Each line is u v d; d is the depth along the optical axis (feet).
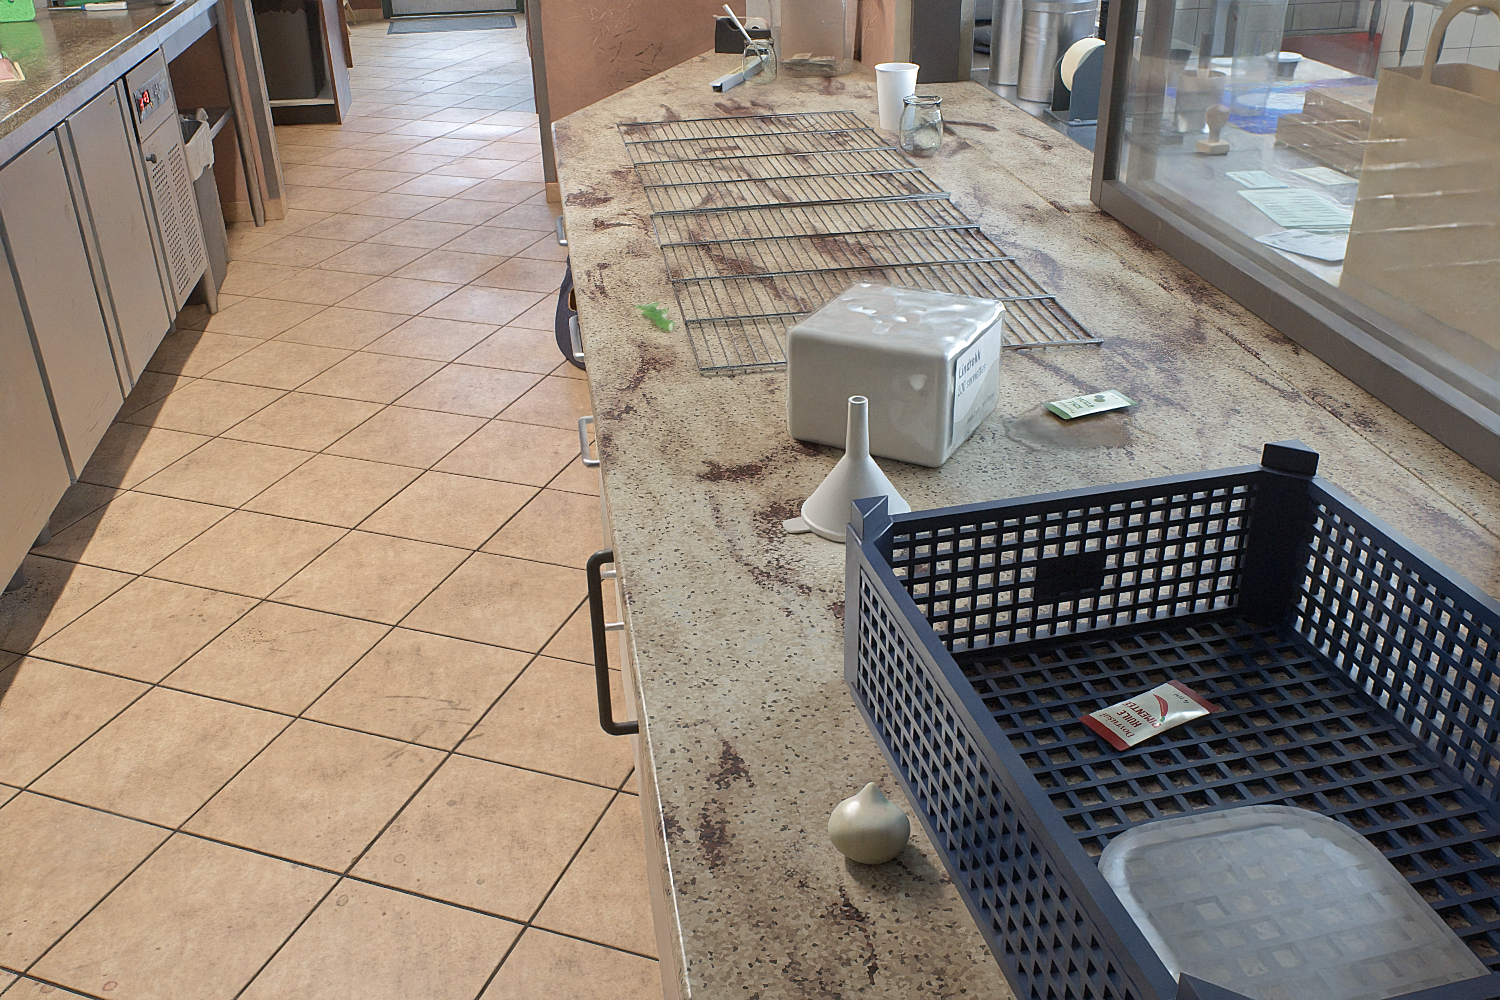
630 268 5.250
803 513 3.405
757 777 2.540
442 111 22.220
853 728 2.665
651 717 2.710
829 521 3.326
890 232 5.546
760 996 2.080
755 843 2.381
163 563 9.258
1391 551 2.549
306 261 15.203
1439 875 2.253
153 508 9.981
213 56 15.761
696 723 2.690
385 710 7.721
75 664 8.201
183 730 7.595
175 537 9.583
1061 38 7.575
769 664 2.865
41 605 8.807
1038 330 4.569
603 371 4.327
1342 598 2.722
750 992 2.087
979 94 8.026
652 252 5.425
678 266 5.260
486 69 25.499
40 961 6.102
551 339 12.886
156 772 7.271
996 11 8.129
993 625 2.830
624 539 3.355
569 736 7.475
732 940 2.182
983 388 3.792
